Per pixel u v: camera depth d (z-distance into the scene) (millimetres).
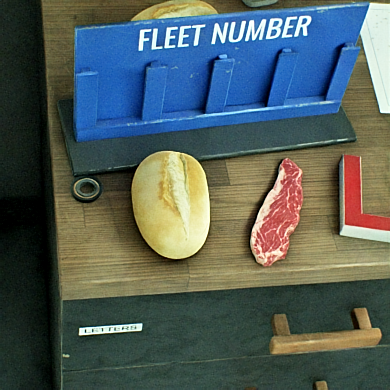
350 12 925
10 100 1658
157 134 986
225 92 961
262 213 934
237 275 898
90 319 968
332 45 960
